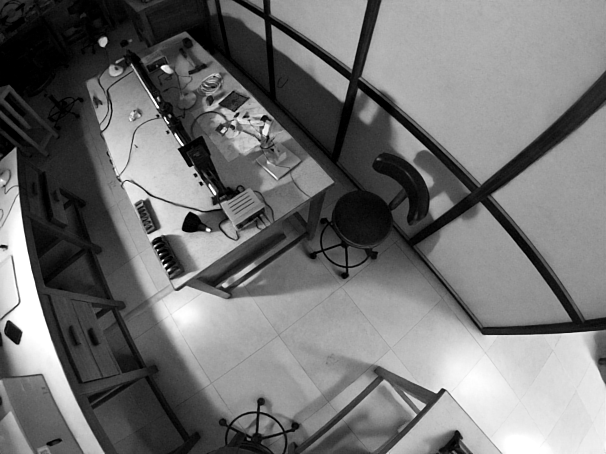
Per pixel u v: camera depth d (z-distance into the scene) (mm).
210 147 1276
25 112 2605
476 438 805
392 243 2041
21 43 2093
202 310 1810
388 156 1230
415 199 1192
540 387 1592
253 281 1901
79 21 2557
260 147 1282
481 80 868
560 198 830
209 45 2754
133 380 1339
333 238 2043
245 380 1645
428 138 1270
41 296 981
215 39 2835
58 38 2723
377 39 1158
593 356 1649
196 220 1057
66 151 2324
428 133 1277
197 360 1680
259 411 1500
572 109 605
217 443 1474
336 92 1706
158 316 1778
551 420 1467
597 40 409
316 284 1906
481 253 1419
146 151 1263
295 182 1211
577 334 1744
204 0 2375
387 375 1466
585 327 906
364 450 1481
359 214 1439
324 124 2089
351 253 2002
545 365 1660
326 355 1724
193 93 1396
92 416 853
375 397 1620
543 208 926
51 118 2461
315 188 1202
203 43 2742
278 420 1553
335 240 2038
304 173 1231
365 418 1566
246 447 1038
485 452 777
